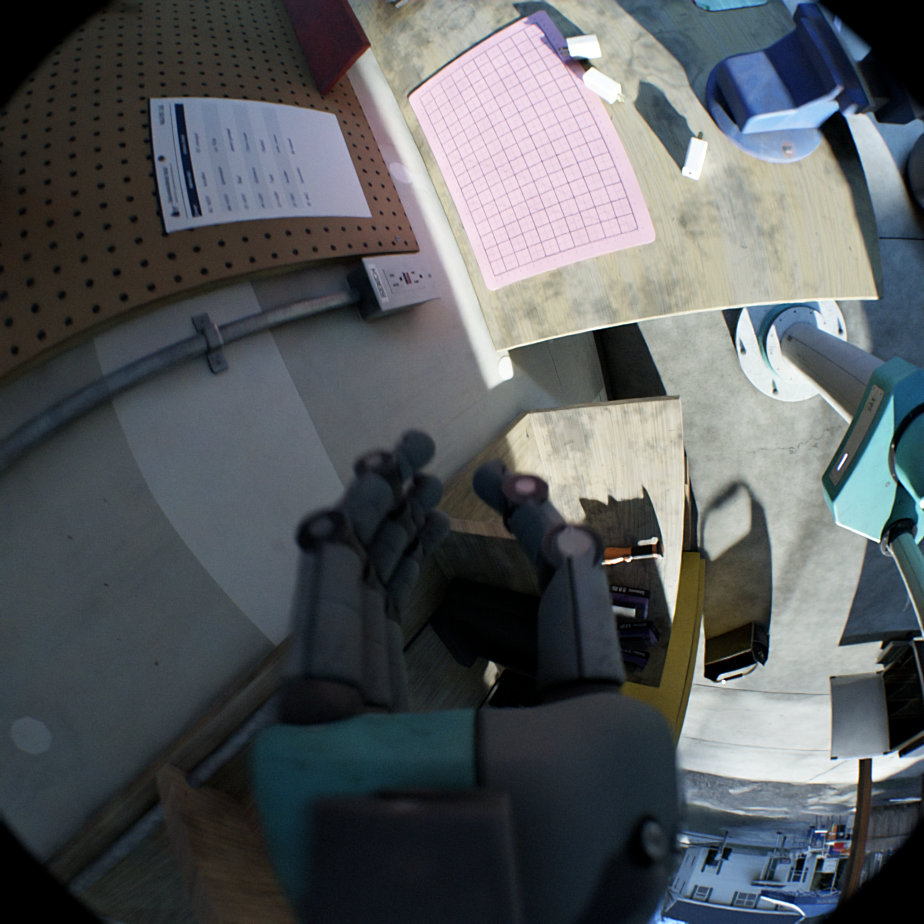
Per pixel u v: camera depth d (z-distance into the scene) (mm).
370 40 280
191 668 195
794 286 246
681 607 1206
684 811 4874
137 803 92
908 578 174
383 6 213
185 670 190
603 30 160
